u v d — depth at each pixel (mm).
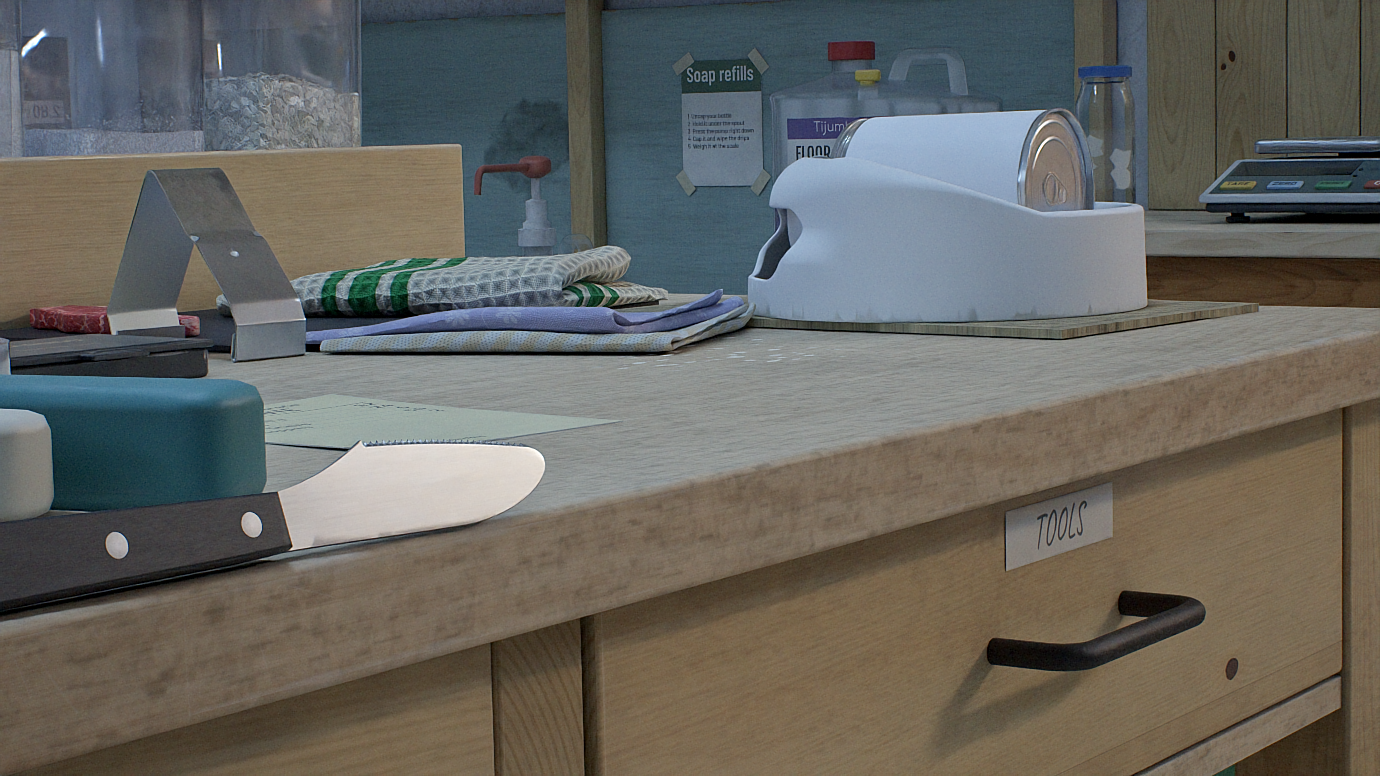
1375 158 2830
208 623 592
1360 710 1280
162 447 653
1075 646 952
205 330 1309
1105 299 1254
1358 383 1176
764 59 3551
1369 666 1287
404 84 3910
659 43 3645
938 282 1227
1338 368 1156
